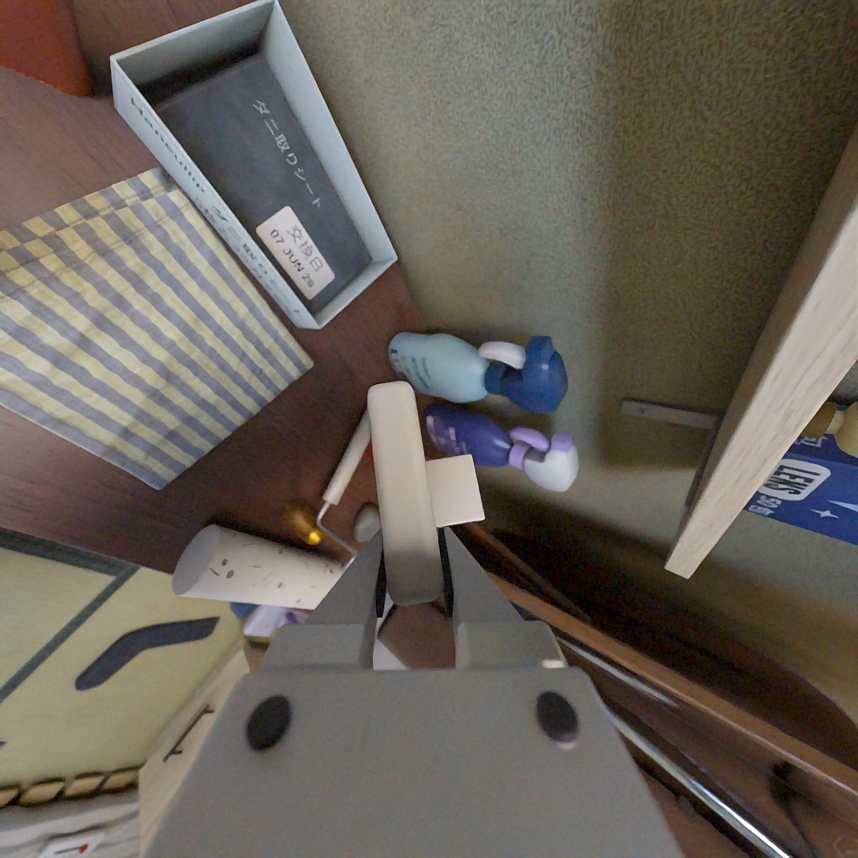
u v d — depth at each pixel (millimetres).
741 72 134
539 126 190
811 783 255
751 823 381
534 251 251
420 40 194
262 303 254
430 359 318
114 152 185
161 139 175
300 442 326
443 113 217
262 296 262
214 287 234
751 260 176
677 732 467
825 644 414
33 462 197
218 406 258
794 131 137
